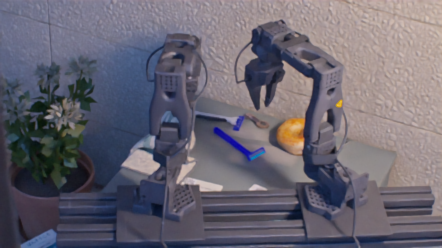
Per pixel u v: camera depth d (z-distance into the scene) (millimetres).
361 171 1877
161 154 1671
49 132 1961
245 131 1968
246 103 2035
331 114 1680
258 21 1916
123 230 1644
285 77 1959
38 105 2022
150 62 2087
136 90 2146
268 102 1822
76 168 2119
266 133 1965
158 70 1591
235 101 2045
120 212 1681
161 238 1607
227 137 1937
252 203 1724
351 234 1658
